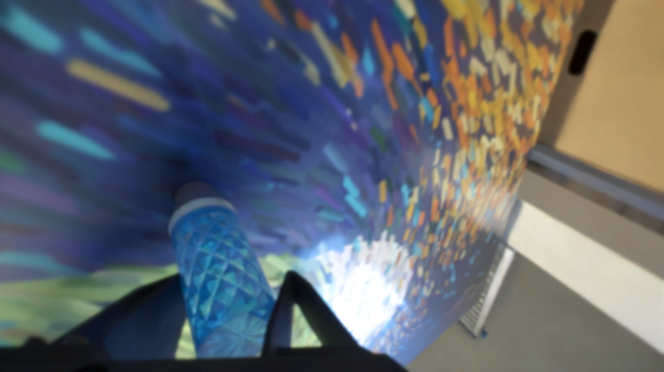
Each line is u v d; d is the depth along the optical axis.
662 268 0.474
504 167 0.382
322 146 0.193
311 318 0.107
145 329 0.090
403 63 0.192
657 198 0.583
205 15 0.120
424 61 0.201
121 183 0.138
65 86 0.109
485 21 0.212
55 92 0.108
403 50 0.186
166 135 0.137
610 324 1.291
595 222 0.552
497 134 0.320
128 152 0.133
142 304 0.090
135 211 0.149
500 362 1.301
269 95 0.154
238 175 0.171
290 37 0.143
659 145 0.505
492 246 0.570
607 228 0.539
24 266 0.135
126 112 0.124
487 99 0.270
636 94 0.492
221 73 0.135
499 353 1.324
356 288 0.342
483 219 0.452
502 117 0.305
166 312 0.102
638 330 0.554
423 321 0.602
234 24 0.127
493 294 0.982
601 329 1.287
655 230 1.356
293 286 0.114
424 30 0.186
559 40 0.281
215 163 0.159
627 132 0.534
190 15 0.117
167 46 0.119
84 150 0.123
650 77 0.465
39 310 0.151
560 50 0.293
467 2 0.192
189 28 0.120
